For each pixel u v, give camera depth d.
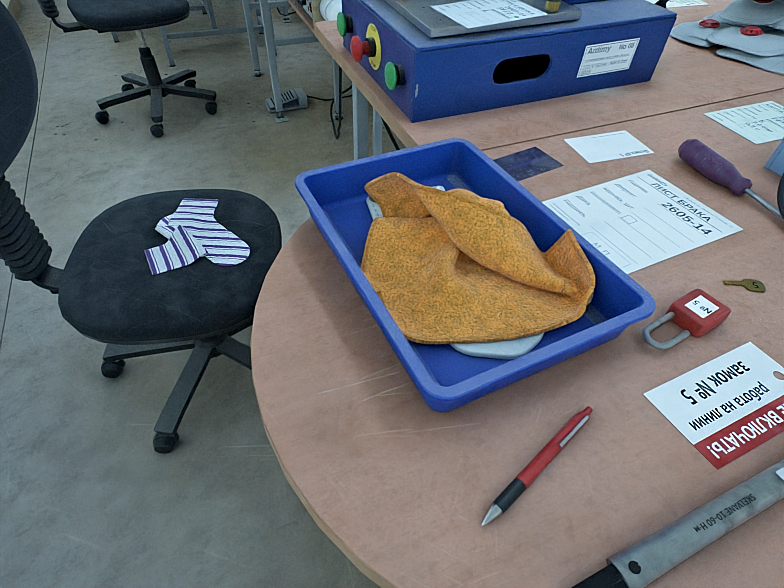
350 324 0.476
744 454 0.395
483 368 0.440
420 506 0.358
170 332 0.896
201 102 2.397
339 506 0.356
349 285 0.513
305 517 1.059
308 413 0.407
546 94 0.832
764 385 0.441
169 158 2.038
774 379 0.446
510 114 0.797
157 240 1.038
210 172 1.976
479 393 0.407
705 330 0.470
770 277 0.542
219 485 1.102
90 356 1.335
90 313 0.900
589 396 0.428
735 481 0.379
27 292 1.491
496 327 0.458
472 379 0.376
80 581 0.968
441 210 0.494
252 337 0.461
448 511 0.356
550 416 0.413
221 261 0.994
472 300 0.472
